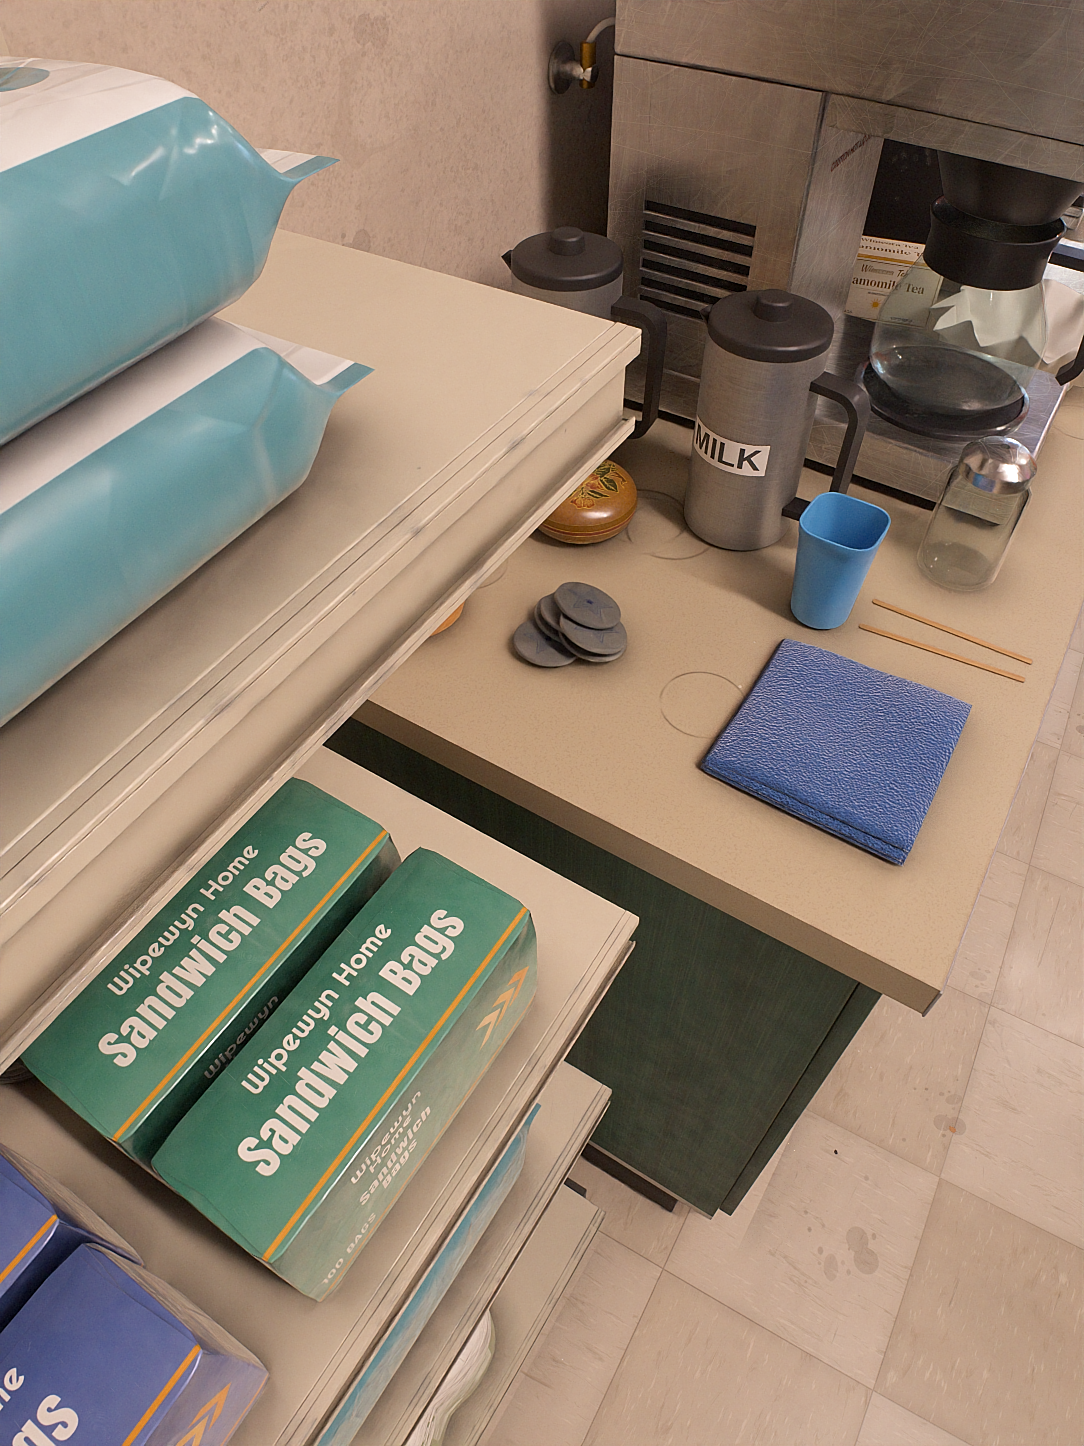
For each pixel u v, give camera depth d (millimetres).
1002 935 1588
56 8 469
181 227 178
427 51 710
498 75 792
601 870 737
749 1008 756
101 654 216
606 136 979
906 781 675
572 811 692
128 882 212
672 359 942
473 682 762
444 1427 1010
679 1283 1258
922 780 676
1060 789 1783
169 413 201
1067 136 637
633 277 903
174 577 215
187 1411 356
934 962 601
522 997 526
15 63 187
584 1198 1195
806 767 683
